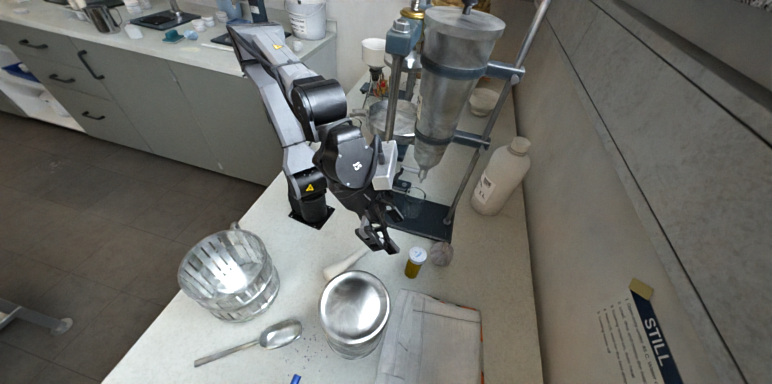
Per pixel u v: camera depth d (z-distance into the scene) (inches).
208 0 66.11
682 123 12.59
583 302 18.22
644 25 17.20
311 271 22.63
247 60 18.72
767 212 8.69
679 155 12.29
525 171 23.91
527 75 46.71
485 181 26.31
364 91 44.03
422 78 16.47
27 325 47.54
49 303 50.22
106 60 53.15
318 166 13.79
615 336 14.96
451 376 17.93
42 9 55.15
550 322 21.20
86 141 80.27
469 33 12.99
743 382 8.17
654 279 13.68
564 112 28.80
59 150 76.71
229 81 48.51
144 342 18.04
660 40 15.43
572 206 22.57
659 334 12.63
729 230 9.58
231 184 74.55
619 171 15.81
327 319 15.30
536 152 33.38
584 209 20.87
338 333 14.87
